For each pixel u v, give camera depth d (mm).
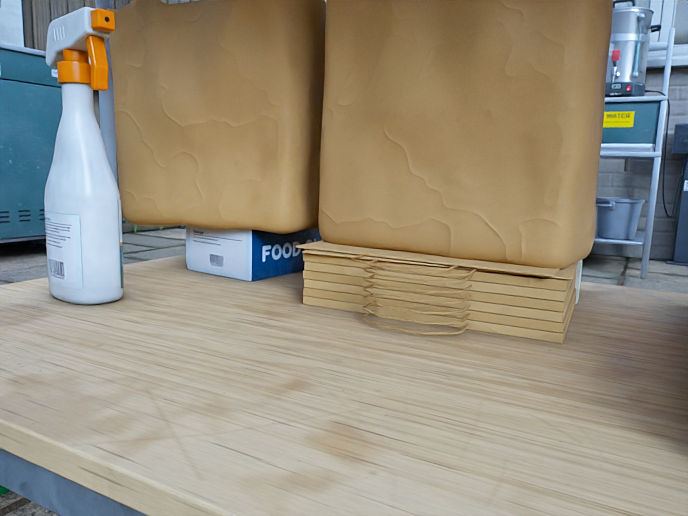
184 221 669
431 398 339
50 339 427
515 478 253
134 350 408
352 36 544
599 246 3113
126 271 698
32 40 2782
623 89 2594
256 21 596
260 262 664
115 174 877
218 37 610
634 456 277
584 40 443
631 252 3040
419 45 508
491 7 464
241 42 604
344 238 569
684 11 6628
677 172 2890
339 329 477
